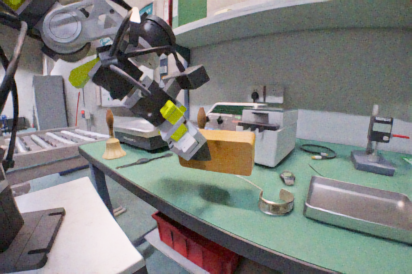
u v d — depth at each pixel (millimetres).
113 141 507
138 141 577
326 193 294
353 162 437
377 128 363
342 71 615
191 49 1059
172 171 423
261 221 240
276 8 488
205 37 850
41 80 3095
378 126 360
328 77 656
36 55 6591
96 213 250
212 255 655
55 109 3490
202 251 679
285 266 176
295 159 497
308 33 659
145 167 444
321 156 484
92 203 276
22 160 703
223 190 334
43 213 214
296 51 711
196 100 1121
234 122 551
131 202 1613
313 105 722
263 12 550
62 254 160
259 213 259
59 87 3483
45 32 130
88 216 240
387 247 152
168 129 225
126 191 1815
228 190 334
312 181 331
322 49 642
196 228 258
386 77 513
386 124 346
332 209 244
